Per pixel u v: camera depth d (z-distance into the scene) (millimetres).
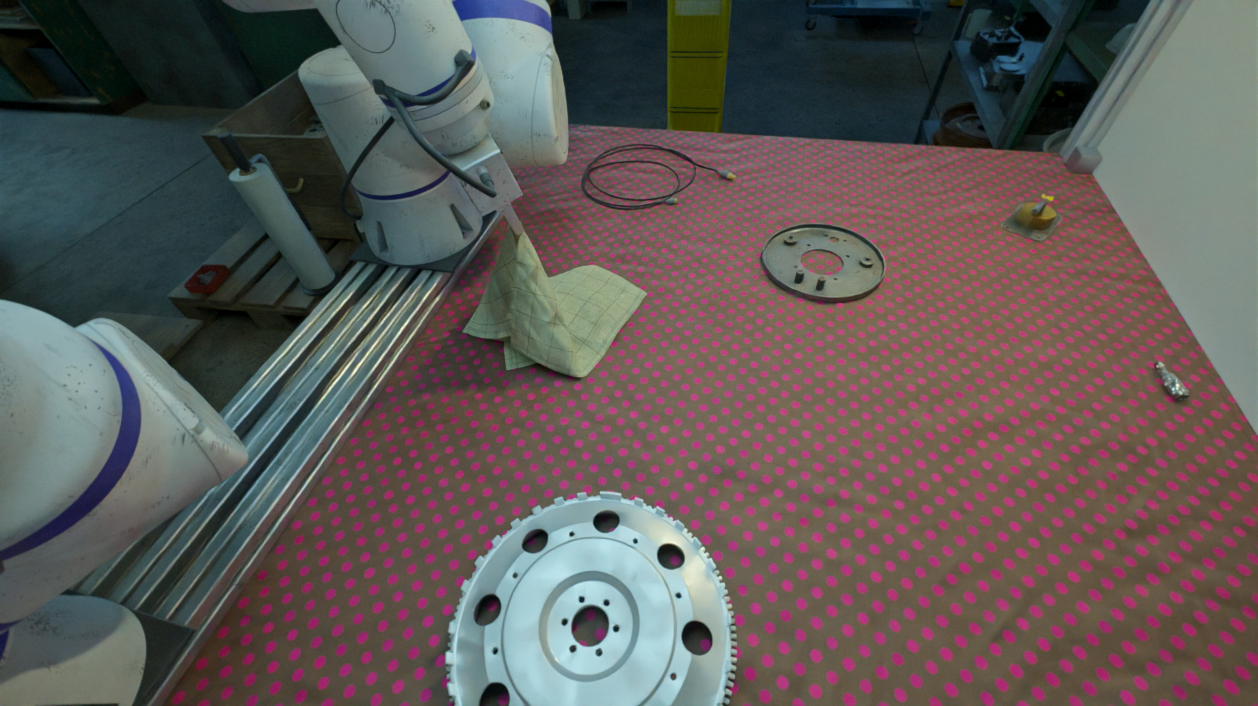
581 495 590
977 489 599
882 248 896
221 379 1893
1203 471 598
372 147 713
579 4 4358
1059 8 1510
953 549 556
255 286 2011
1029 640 496
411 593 557
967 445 637
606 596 524
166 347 1954
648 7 4531
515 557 547
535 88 690
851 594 532
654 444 663
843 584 539
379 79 443
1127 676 473
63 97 3575
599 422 690
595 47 3949
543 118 703
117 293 2265
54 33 3196
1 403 256
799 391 705
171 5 3083
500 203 548
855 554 558
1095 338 738
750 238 936
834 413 679
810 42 3770
